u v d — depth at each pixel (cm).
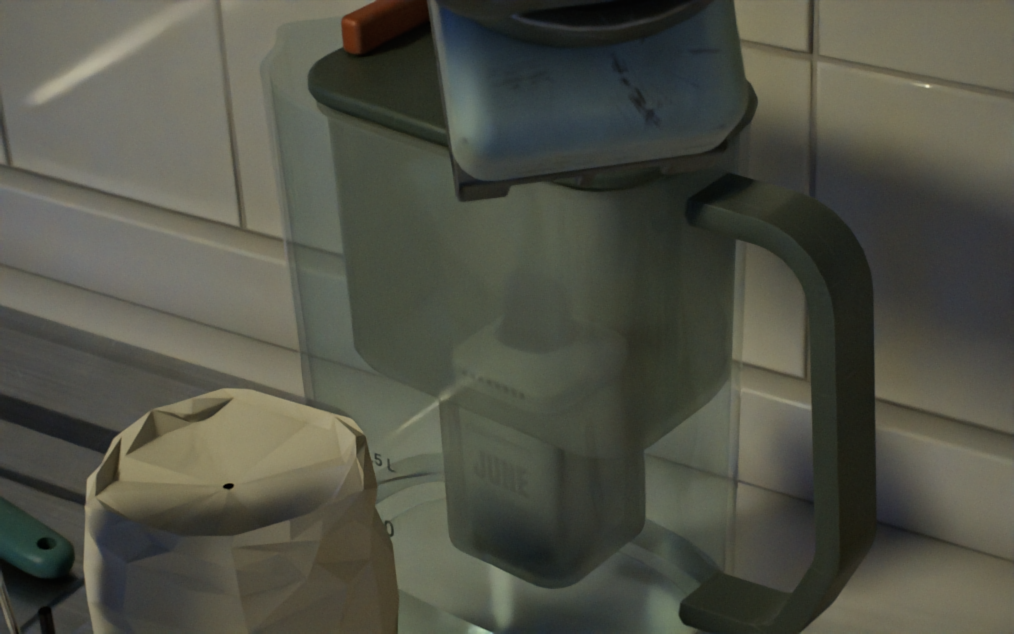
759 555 101.6
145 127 118.7
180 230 118.9
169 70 116.0
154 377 116.1
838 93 96.2
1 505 105.0
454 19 39.9
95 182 122.5
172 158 118.7
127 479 82.1
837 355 79.9
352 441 82.2
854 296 79.8
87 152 121.8
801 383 103.9
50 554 102.3
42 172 124.4
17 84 122.3
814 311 79.3
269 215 116.8
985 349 98.1
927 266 97.7
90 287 124.0
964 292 97.4
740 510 104.5
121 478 82.1
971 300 97.4
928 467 100.3
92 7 116.8
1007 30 90.9
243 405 85.2
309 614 79.5
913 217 97.0
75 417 113.3
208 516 79.7
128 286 122.3
